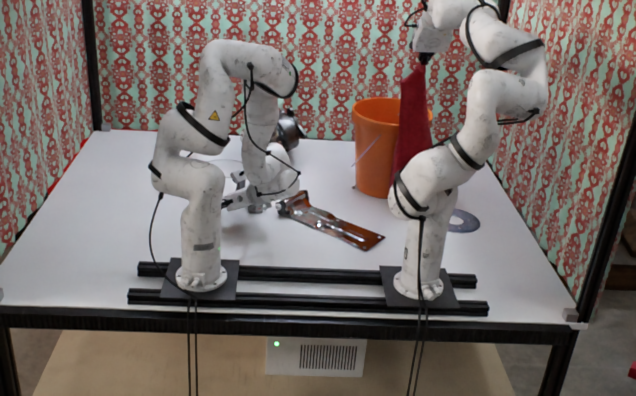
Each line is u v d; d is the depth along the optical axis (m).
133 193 2.134
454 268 1.872
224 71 1.530
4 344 1.662
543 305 1.743
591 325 2.878
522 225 2.126
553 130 1.970
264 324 1.613
